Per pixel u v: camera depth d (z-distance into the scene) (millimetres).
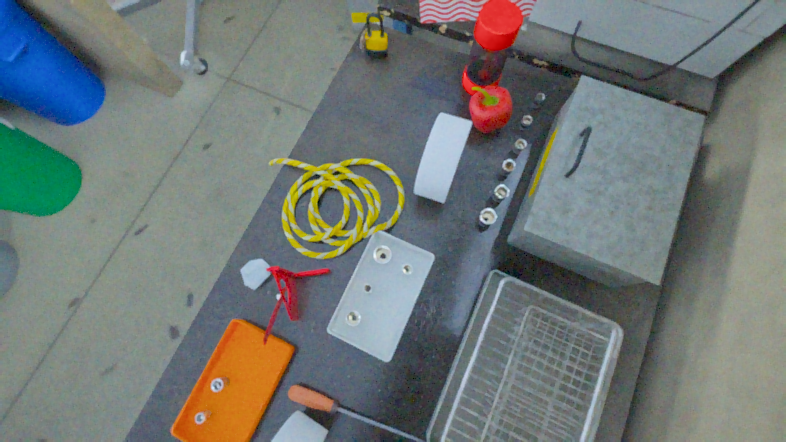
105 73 1790
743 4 572
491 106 652
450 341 608
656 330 618
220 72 1756
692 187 689
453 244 654
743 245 517
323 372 605
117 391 1374
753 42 615
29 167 1386
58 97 1551
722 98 716
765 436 385
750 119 613
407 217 672
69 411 1363
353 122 734
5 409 1377
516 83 739
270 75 1735
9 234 1577
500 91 660
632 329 599
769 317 436
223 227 1534
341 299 608
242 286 653
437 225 665
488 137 708
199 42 1813
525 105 724
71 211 1592
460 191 681
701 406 474
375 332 616
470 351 598
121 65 1596
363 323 621
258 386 602
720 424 438
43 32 1448
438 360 601
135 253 1523
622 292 615
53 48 1477
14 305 1488
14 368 1418
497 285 611
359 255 657
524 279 630
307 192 697
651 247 521
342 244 654
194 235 1531
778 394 390
